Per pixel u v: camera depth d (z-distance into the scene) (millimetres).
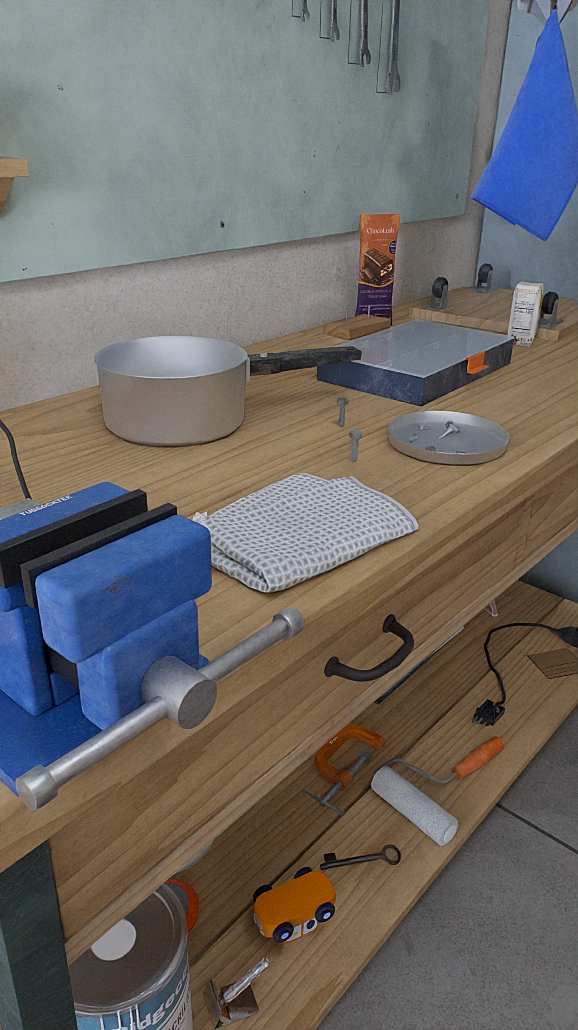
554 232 1699
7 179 876
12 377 1028
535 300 1302
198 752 614
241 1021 993
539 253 1735
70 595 379
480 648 1690
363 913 1126
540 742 1440
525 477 868
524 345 1341
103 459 877
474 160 1711
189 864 1186
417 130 1493
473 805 1305
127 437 914
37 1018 558
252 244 1257
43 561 400
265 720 675
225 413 920
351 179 1392
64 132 959
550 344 1357
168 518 449
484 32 1558
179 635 442
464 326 1469
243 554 643
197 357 1031
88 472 845
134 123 1028
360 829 1257
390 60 1347
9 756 454
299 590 639
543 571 1999
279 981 1038
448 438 945
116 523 464
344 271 1488
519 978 1273
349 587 646
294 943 1085
